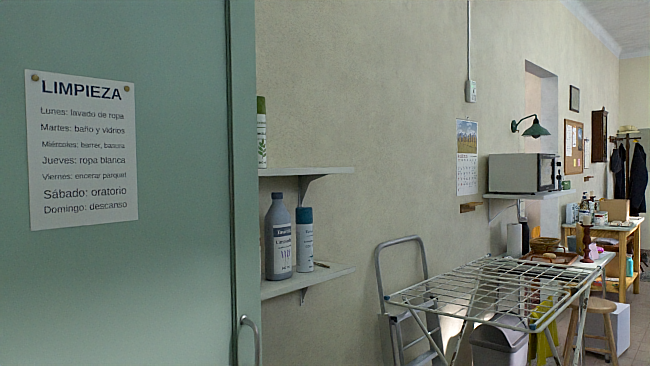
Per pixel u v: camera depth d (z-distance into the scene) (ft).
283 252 4.693
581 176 16.555
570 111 15.222
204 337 2.712
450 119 8.468
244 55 2.874
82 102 2.175
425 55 7.722
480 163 9.555
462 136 8.842
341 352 6.097
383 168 6.802
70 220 2.141
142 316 2.418
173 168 2.544
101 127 2.243
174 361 2.564
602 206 14.709
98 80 2.229
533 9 12.103
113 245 2.297
